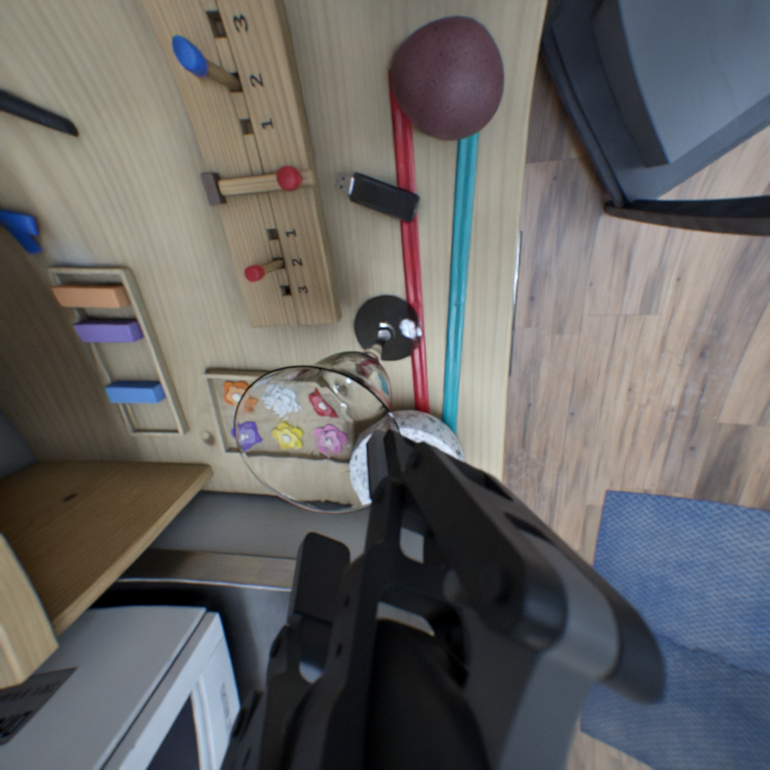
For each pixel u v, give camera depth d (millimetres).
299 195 336
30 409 519
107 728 346
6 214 401
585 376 1189
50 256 424
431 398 421
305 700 106
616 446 1269
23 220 401
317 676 134
